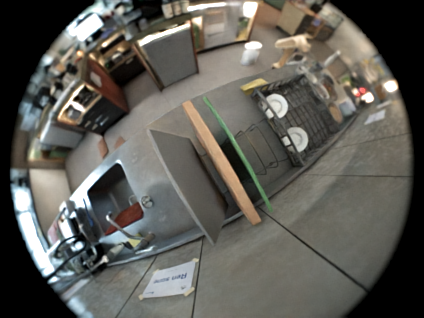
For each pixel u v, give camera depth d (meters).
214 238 0.316
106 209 0.735
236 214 0.516
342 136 0.512
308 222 0.239
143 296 0.206
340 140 0.493
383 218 0.067
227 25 1.081
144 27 0.505
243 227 0.424
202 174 0.500
